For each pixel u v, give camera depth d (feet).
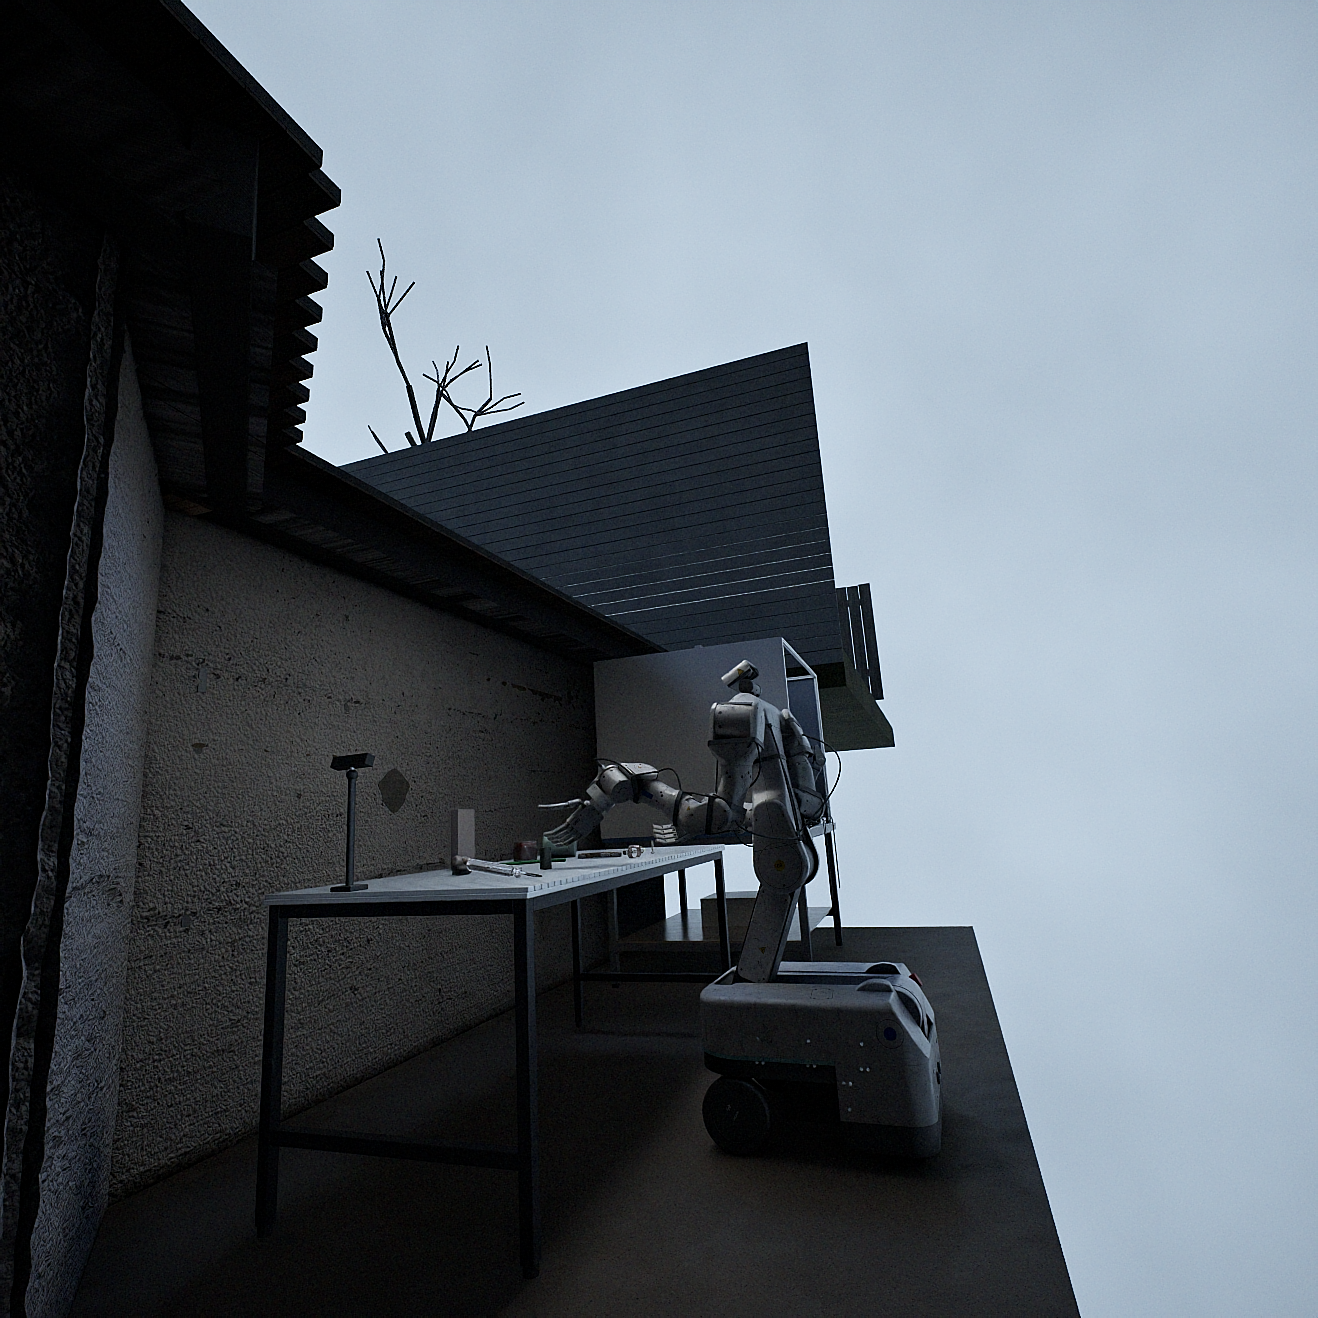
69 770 3.572
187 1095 6.732
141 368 5.228
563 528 22.306
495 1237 5.239
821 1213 5.298
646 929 14.032
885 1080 5.891
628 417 22.192
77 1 3.537
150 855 6.693
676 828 8.740
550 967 12.942
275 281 4.488
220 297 4.567
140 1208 5.967
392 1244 5.227
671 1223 5.284
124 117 3.427
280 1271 4.981
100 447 3.814
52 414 3.636
